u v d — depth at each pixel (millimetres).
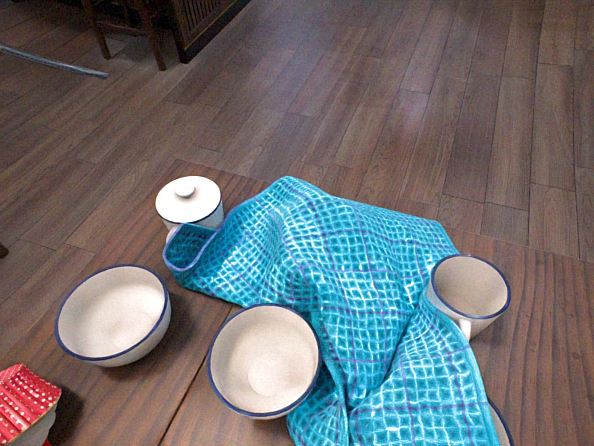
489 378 368
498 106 1856
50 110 1880
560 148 1669
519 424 345
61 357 386
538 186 1539
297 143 1723
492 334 394
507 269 440
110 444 340
